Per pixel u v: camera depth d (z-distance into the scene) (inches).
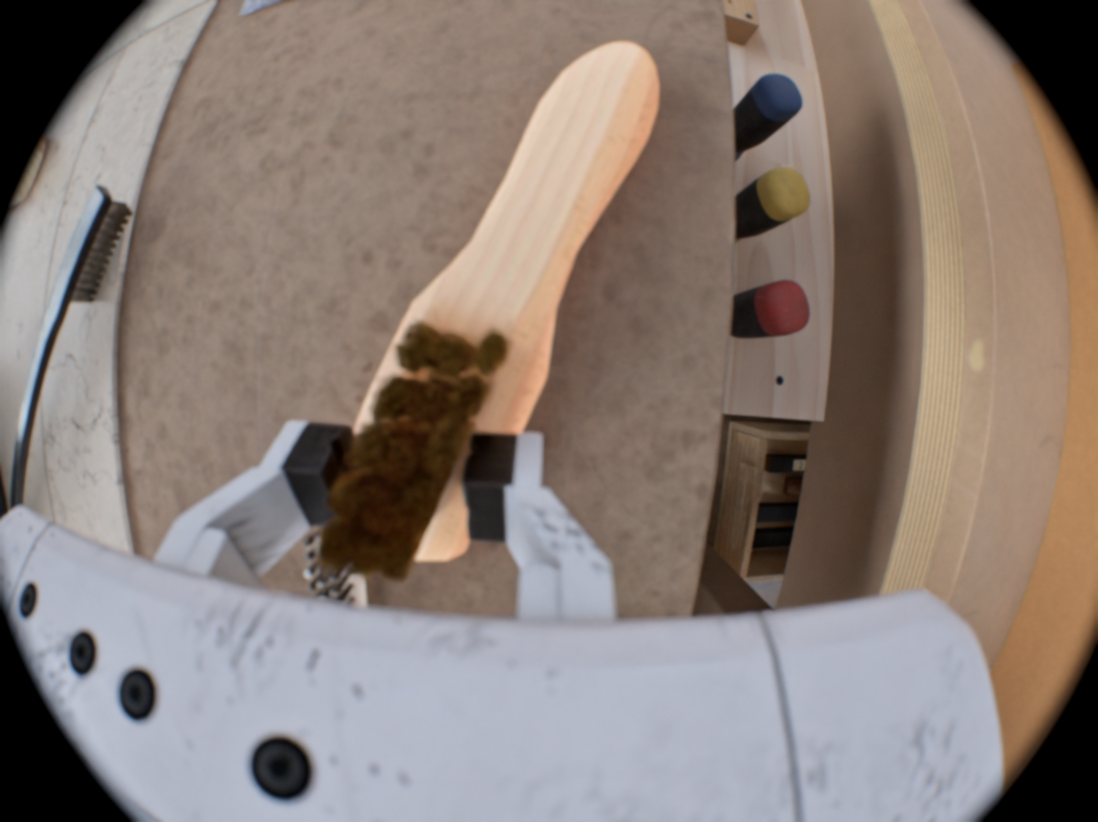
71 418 4.00
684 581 4.93
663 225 4.44
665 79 4.23
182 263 4.08
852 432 11.87
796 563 14.07
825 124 12.16
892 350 10.21
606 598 2.43
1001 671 5.65
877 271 10.68
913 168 8.53
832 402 12.96
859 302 11.60
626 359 4.58
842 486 12.13
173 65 3.49
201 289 4.15
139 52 3.27
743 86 11.86
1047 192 4.75
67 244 3.66
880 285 10.60
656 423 4.68
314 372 4.38
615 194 4.37
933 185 5.96
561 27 4.07
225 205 4.05
